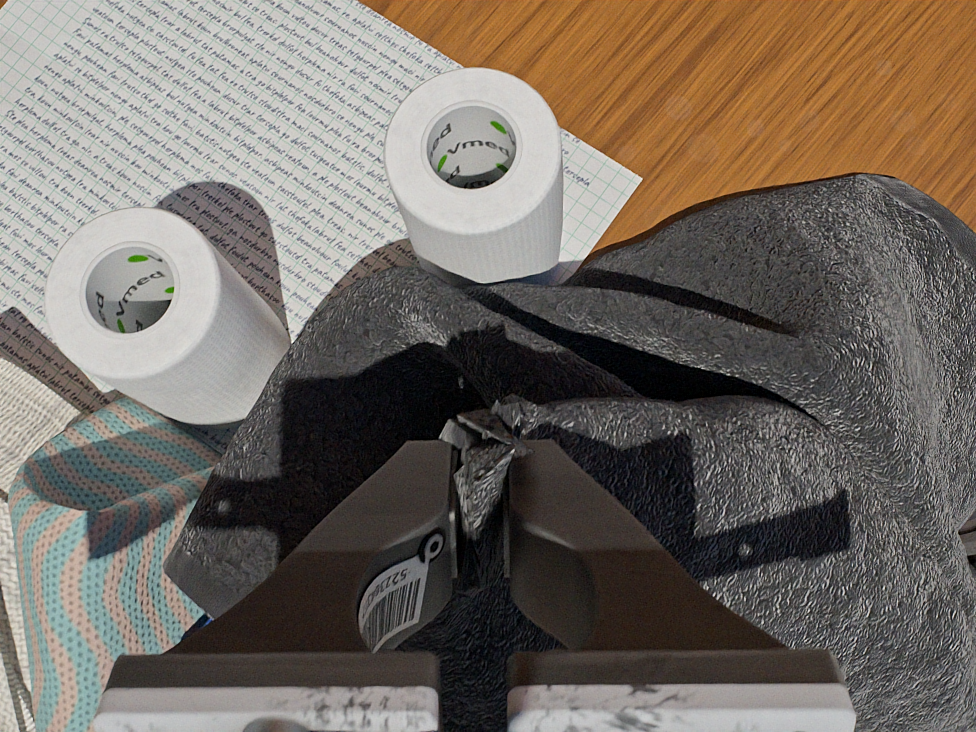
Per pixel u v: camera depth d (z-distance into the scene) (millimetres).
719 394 317
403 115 288
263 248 363
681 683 146
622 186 360
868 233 330
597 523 191
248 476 288
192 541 283
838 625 273
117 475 321
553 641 236
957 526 366
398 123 288
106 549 271
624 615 171
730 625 168
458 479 206
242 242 364
